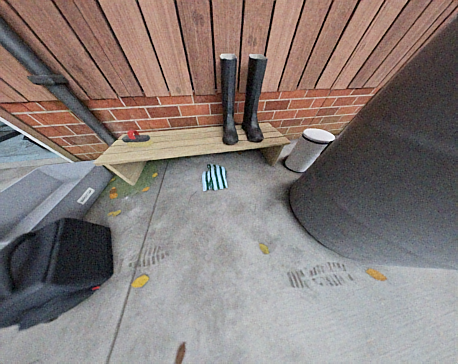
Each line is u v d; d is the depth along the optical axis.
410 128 0.194
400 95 0.212
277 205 0.598
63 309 0.294
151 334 0.315
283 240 0.480
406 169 0.203
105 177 0.693
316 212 0.408
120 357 0.291
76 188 0.536
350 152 0.292
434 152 0.174
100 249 0.415
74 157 0.817
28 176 0.582
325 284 0.385
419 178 0.193
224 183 0.689
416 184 0.198
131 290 0.376
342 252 0.396
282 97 0.766
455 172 0.164
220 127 0.803
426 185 0.189
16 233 0.501
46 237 0.323
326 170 0.363
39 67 0.440
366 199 0.266
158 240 0.482
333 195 0.336
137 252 0.452
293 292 0.372
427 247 0.225
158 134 0.728
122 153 0.577
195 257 0.440
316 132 0.614
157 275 0.403
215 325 0.326
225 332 0.317
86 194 0.578
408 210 0.216
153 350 0.298
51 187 0.653
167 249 0.459
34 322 0.258
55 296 0.275
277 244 0.470
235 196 0.639
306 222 0.466
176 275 0.403
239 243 0.473
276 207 0.590
